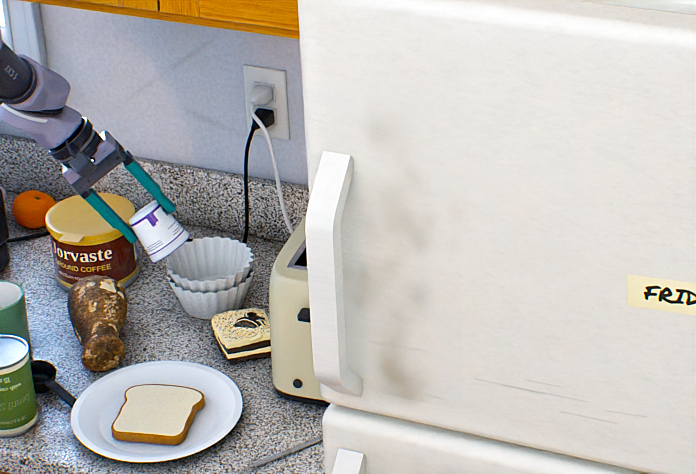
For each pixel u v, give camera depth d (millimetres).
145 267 2659
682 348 1596
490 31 1518
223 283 2476
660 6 1520
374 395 1771
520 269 1626
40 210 2752
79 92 2753
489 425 1730
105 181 2792
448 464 1776
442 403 1741
